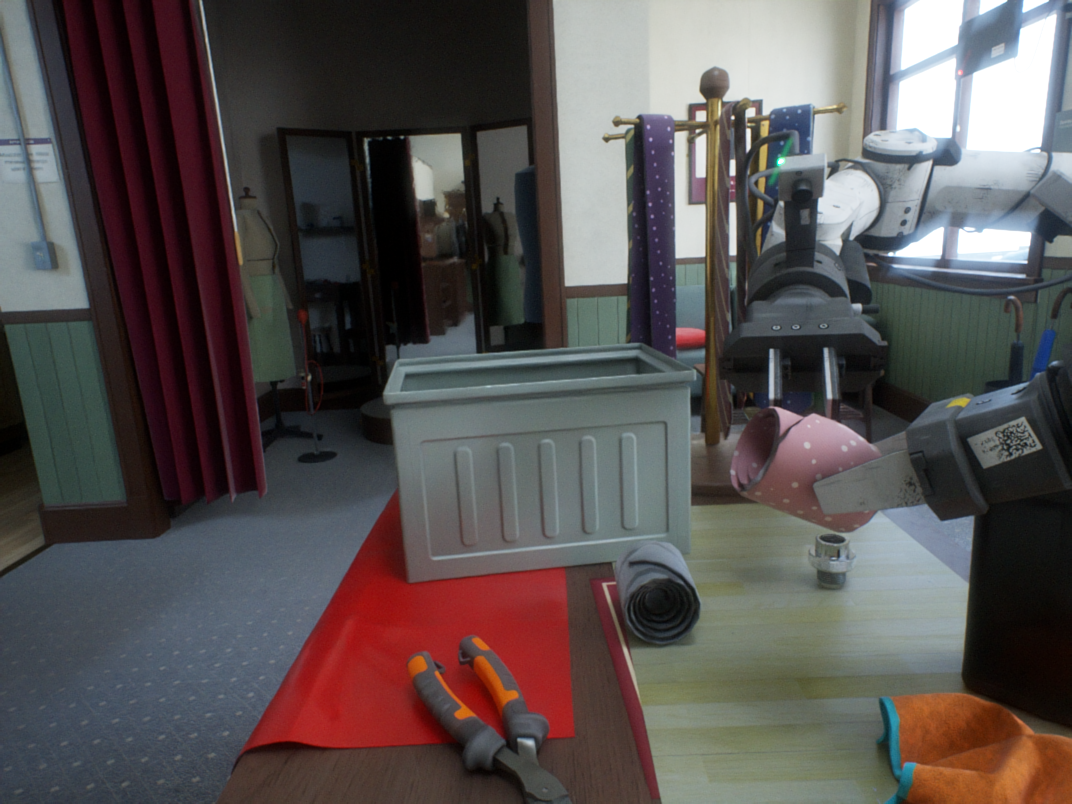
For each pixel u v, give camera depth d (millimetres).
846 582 716
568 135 2857
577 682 579
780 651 606
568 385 729
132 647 2336
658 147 921
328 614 695
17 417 4809
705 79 949
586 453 752
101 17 2723
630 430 755
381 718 547
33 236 2942
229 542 3125
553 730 524
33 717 2016
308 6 4944
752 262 811
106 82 2861
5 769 1821
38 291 2990
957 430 410
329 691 572
